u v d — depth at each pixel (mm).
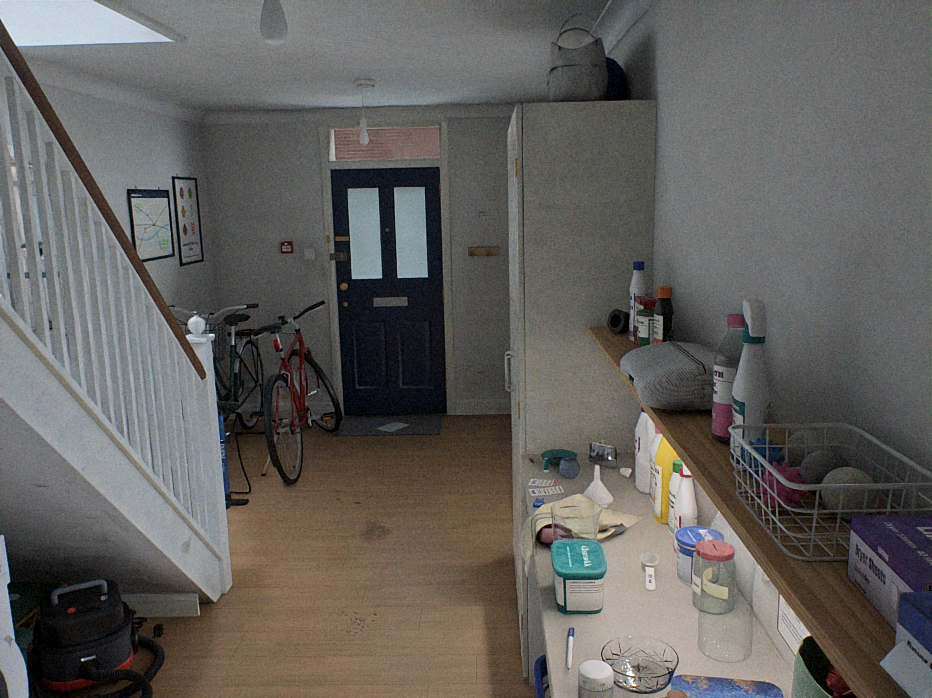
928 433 1012
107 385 2626
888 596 816
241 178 6309
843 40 1229
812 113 1350
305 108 6096
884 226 1113
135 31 3372
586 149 2605
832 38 1267
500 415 6574
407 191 6325
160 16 3009
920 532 855
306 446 5867
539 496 2386
